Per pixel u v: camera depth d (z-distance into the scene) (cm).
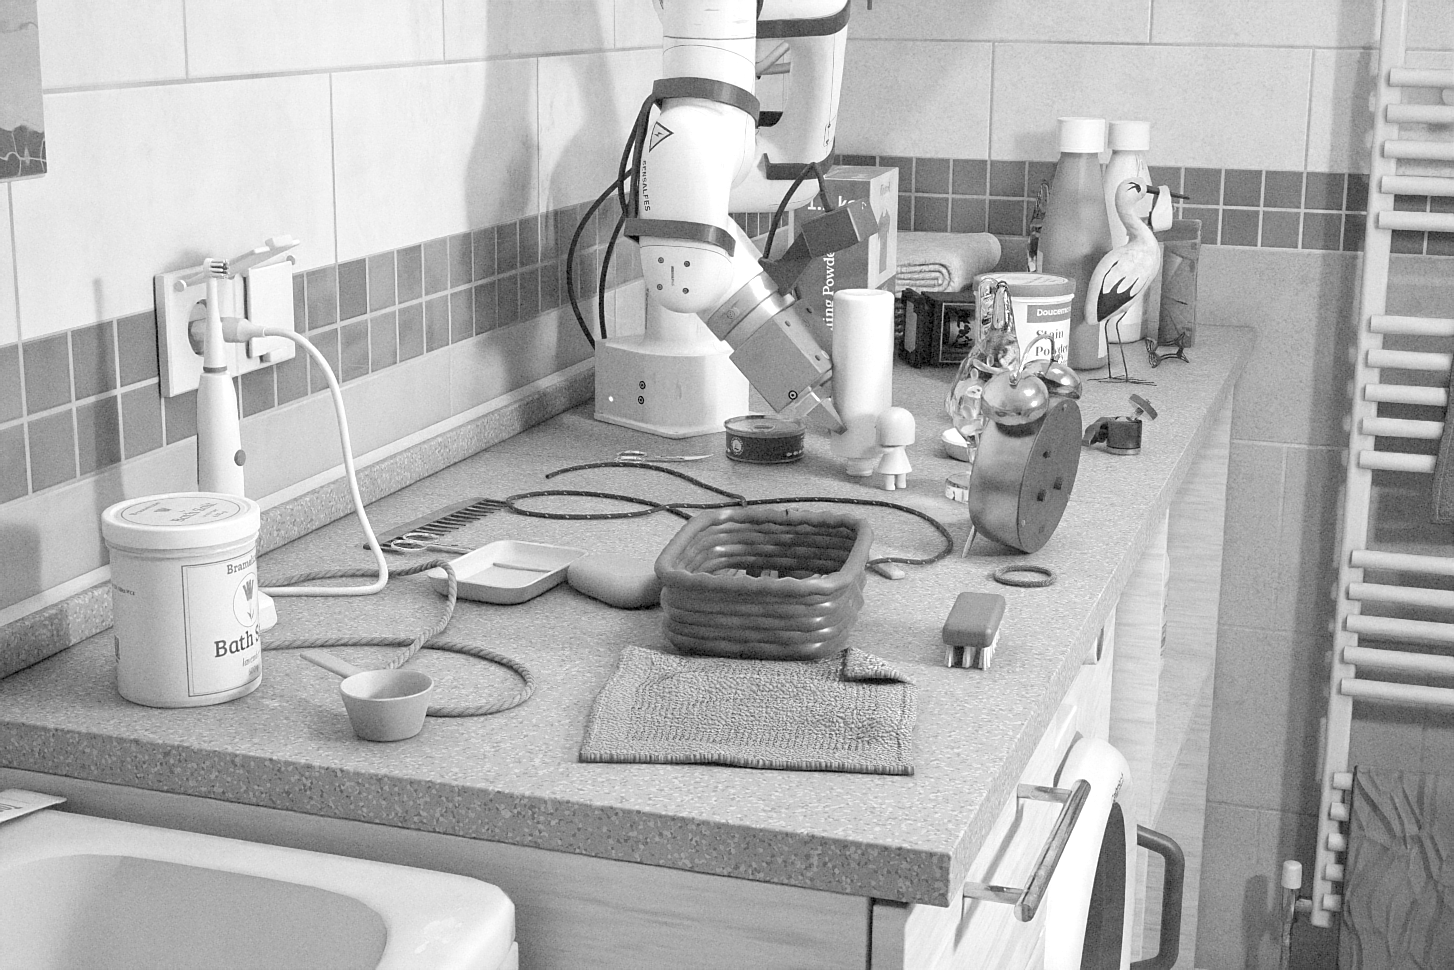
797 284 188.3
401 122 174.1
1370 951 265.0
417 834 112.9
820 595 129.3
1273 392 266.4
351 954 107.5
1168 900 201.1
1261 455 268.6
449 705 123.6
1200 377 230.1
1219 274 265.3
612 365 202.1
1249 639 274.3
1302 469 267.3
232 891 110.6
